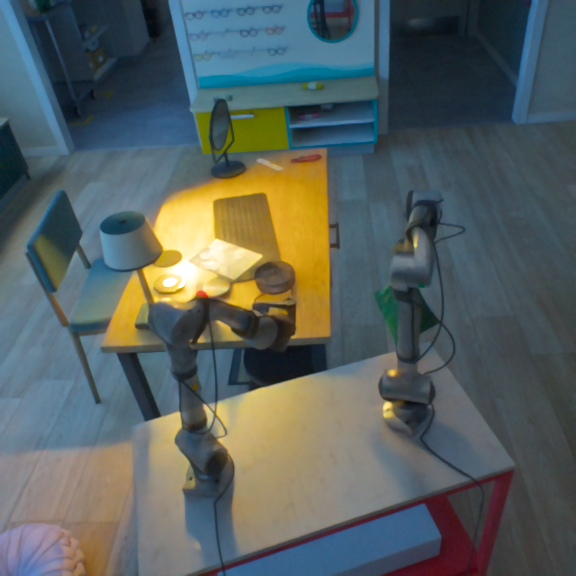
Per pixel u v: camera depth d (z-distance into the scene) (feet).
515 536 5.785
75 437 7.271
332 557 4.732
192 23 12.339
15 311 9.488
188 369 3.310
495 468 3.891
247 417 4.417
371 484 3.871
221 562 3.523
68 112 17.073
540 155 12.332
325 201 6.731
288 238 6.153
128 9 19.727
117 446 7.100
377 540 4.814
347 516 3.703
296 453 4.117
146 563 3.573
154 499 3.924
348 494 3.826
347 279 9.420
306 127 13.758
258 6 12.085
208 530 3.709
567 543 5.693
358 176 12.326
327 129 13.551
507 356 7.745
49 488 6.705
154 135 15.126
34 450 7.164
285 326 3.840
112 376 8.083
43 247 6.240
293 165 7.574
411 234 3.400
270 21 12.267
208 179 7.449
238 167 7.549
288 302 4.429
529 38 12.543
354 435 4.198
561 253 9.489
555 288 8.790
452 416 4.264
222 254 5.981
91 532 6.213
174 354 3.246
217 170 7.529
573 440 6.617
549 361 7.612
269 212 6.610
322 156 7.717
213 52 12.713
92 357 8.434
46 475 6.852
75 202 12.431
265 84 13.141
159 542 3.674
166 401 7.617
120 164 13.830
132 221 4.566
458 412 4.289
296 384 4.645
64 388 7.976
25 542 5.755
